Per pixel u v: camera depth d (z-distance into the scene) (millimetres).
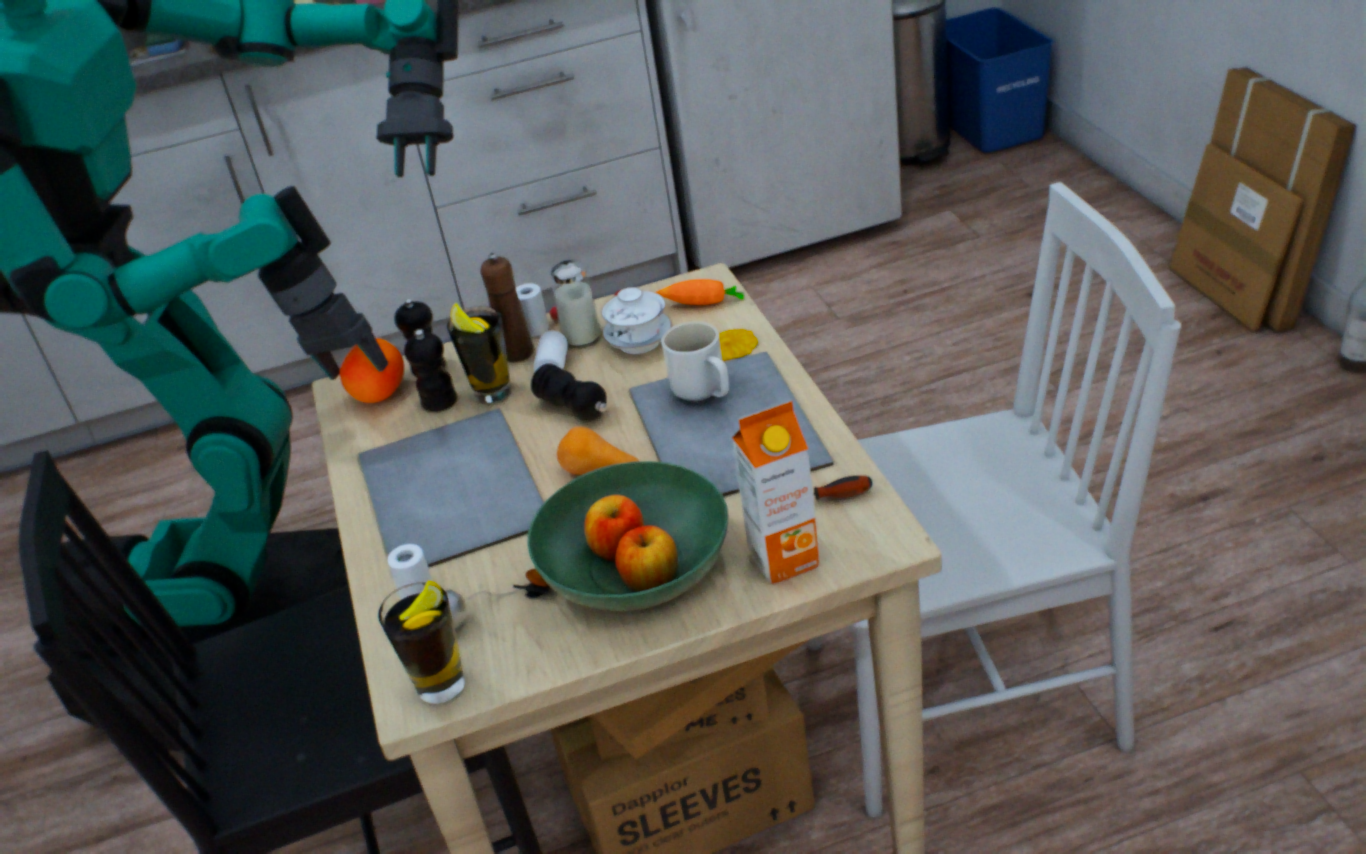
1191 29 3319
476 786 2410
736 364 2032
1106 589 2049
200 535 2421
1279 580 2541
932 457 2252
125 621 1905
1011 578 2008
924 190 3911
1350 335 2950
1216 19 3216
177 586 2448
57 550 1790
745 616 1622
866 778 2192
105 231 2080
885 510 1738
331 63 3048
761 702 2108
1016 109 3972
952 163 4019
